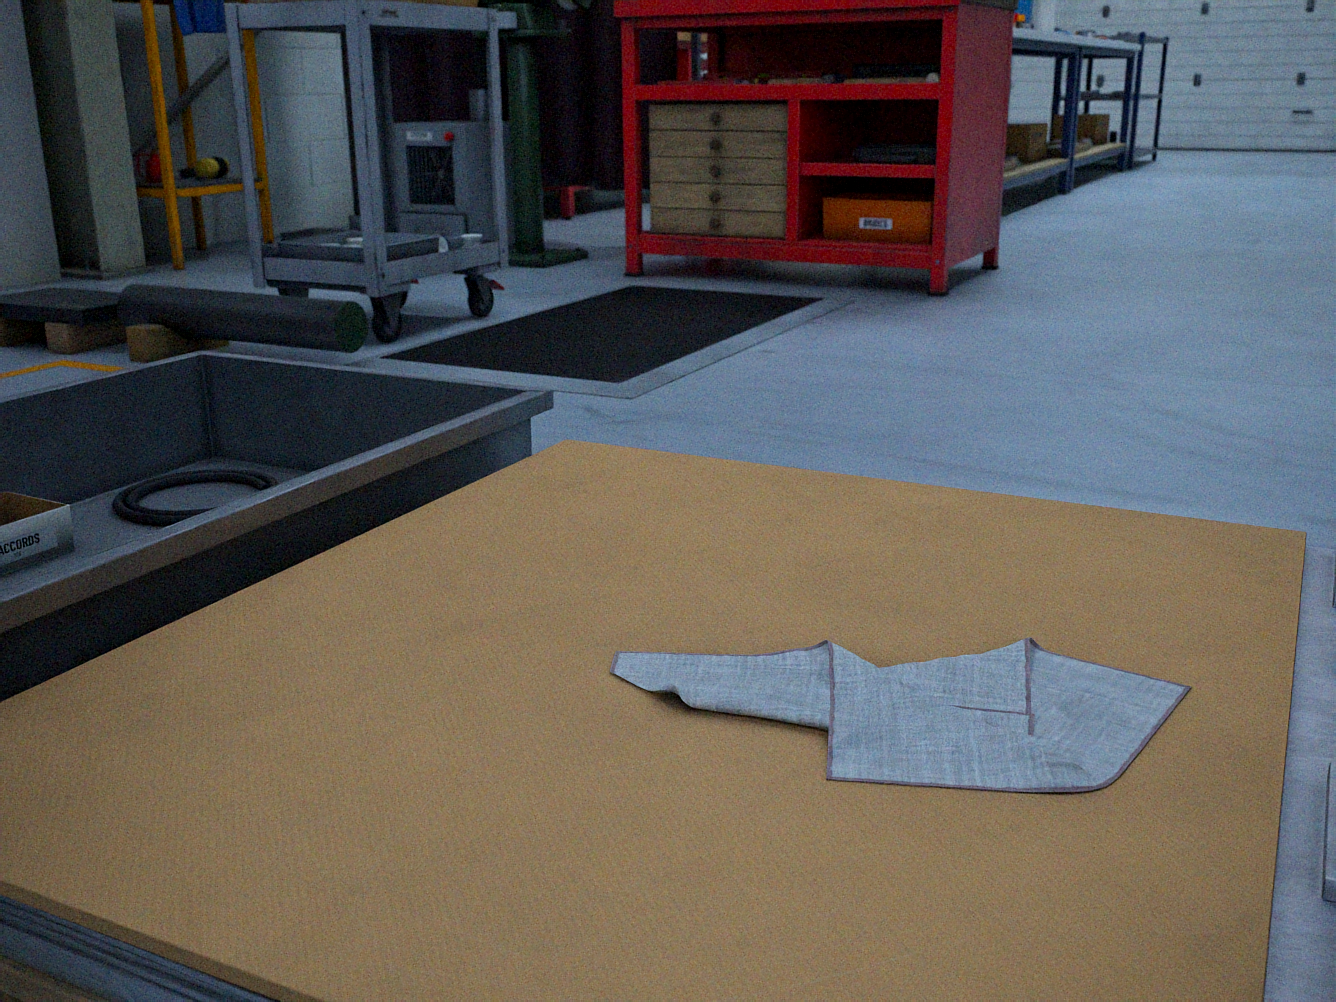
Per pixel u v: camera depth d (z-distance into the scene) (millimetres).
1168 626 1107
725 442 2424
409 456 1487
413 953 700
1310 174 8890
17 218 4413
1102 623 1114
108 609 1163
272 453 1986
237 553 1296
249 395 1975
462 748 915
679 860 781
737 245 4302
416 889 755
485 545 1318
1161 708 960
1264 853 782
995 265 4589
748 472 1555
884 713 939
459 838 806
